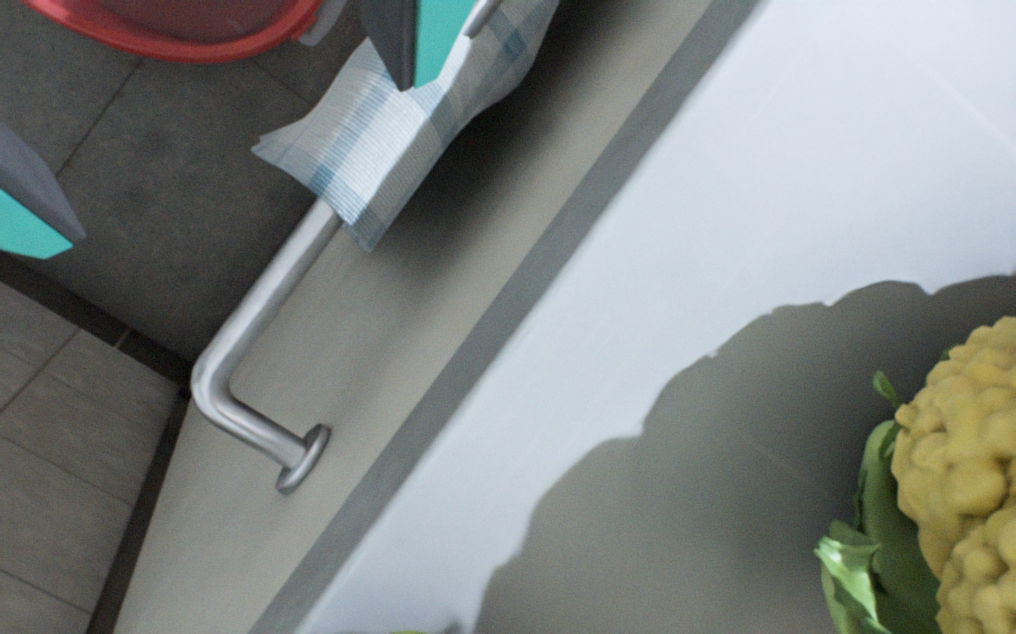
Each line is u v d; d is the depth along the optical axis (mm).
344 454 326
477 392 252
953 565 203
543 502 261
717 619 279
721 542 274
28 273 1005
